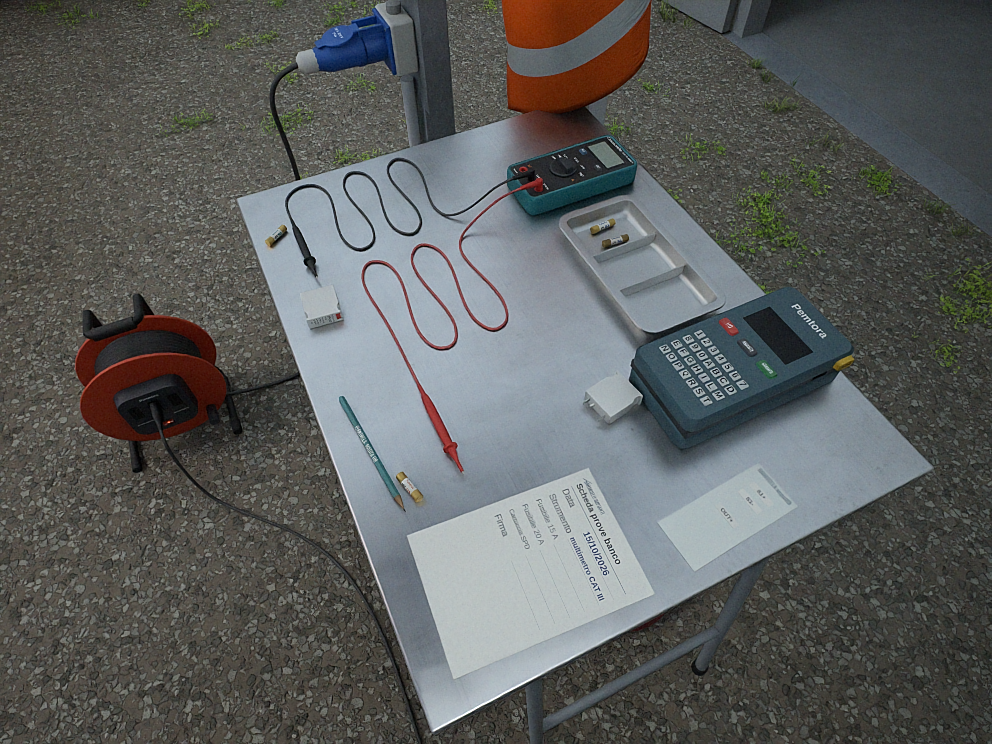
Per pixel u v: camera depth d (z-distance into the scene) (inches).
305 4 110.45
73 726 47.63
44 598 53.04
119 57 101.34
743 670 49.24
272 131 89.63
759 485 28.17
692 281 34.69
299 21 107.13
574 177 38.31
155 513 57.21
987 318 68.79
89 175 84.58
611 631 24.78
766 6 99.61
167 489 58.54
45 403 64.08
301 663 49.92
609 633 24.74
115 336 55.04
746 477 28.40
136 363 52.43
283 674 49.49
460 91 94.69
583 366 32.00
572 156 39.46
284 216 38.64
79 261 75.46
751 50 100.04
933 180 81.69
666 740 46.62
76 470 59.76
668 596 25.51
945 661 49.42
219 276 73.78
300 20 107.31
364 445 29.37
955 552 54.28
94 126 90.84
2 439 61.77
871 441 29.38
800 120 89.53
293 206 39.15
